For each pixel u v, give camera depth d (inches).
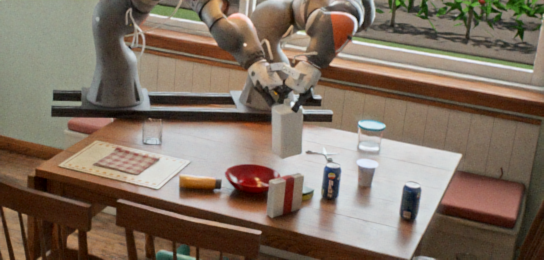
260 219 122.27
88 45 200.85
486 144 171.56
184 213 128.87
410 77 173.98
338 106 181.02
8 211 187.80
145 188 129.23
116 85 153.51
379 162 143.28
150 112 154.76
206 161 139.57
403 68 178.23
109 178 131.53
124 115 154.45
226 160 140.40
